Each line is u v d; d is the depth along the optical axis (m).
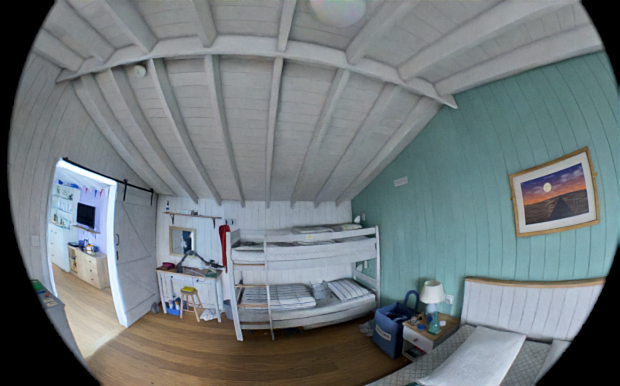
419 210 1.609
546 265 0.350
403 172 1.899
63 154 0.449
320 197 2.613
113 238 1.023
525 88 0.573
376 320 1.371
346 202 3.111
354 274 2.654
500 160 0.828
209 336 1.223
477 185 1.013
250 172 1.962
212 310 1.725
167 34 0.582
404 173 1.882
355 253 2.065
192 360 0.734
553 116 0.408
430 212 1.465
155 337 0.803
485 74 0.690
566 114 0.312
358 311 1.813
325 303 1.874
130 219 1.389
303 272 2.534
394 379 0.445
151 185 1.943
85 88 0.472
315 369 0.941
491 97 0.860
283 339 1.445
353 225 2.342
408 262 1.631
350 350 1.213
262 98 1.157
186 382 0.430
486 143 0.943
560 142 0.378
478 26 0.413
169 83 0.857
